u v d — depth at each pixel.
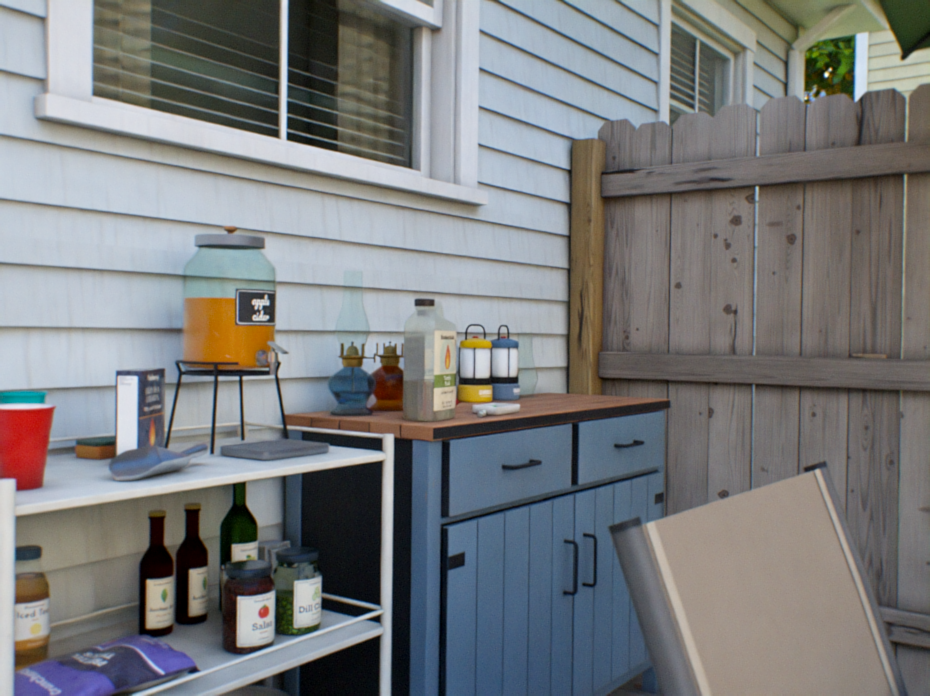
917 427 2.808
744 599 0.865
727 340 3.134
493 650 2.210
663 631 0.736
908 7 2.905
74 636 1.817
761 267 3.070
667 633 0.736
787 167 2.982
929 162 2.751
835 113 2.938
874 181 2.873
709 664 0.774
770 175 3.013
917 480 2.808
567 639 2.486
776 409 3.044
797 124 3.004
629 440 2.755
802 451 2.998
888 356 2.852
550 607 2.414
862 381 2.857
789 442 3.021
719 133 3.148
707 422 3.174
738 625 0.838
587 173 3.328
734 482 3.123
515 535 2.276
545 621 2.395
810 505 1.059
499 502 2.219
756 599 0.883
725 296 3.138
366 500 2.142
